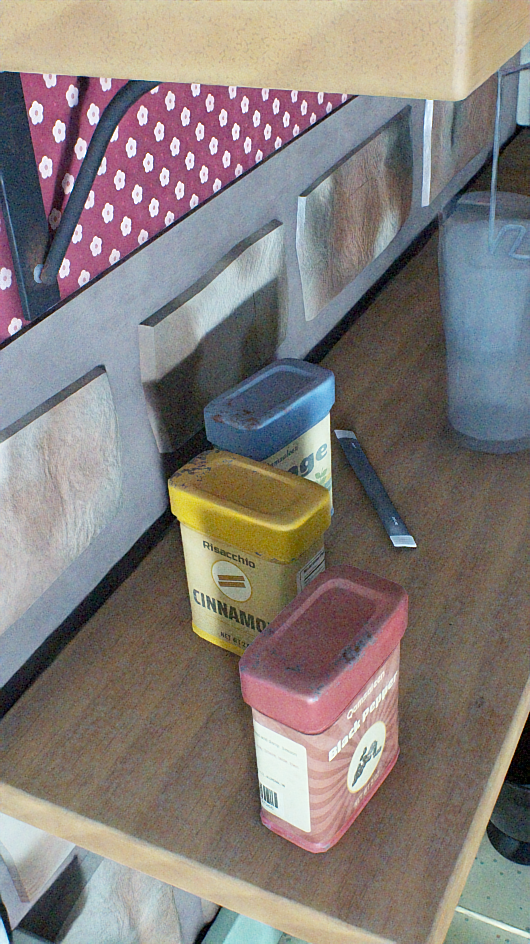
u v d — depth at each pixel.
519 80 1.082
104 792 0.417
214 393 0.577
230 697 0.455
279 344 0.646
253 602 0.450
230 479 0.445
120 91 0.363
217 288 0.555
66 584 0.500
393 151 0.770
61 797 0.416
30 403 0.446
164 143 0.506
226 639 0.475
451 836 0.390
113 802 0.412
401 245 0.839
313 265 0.674
